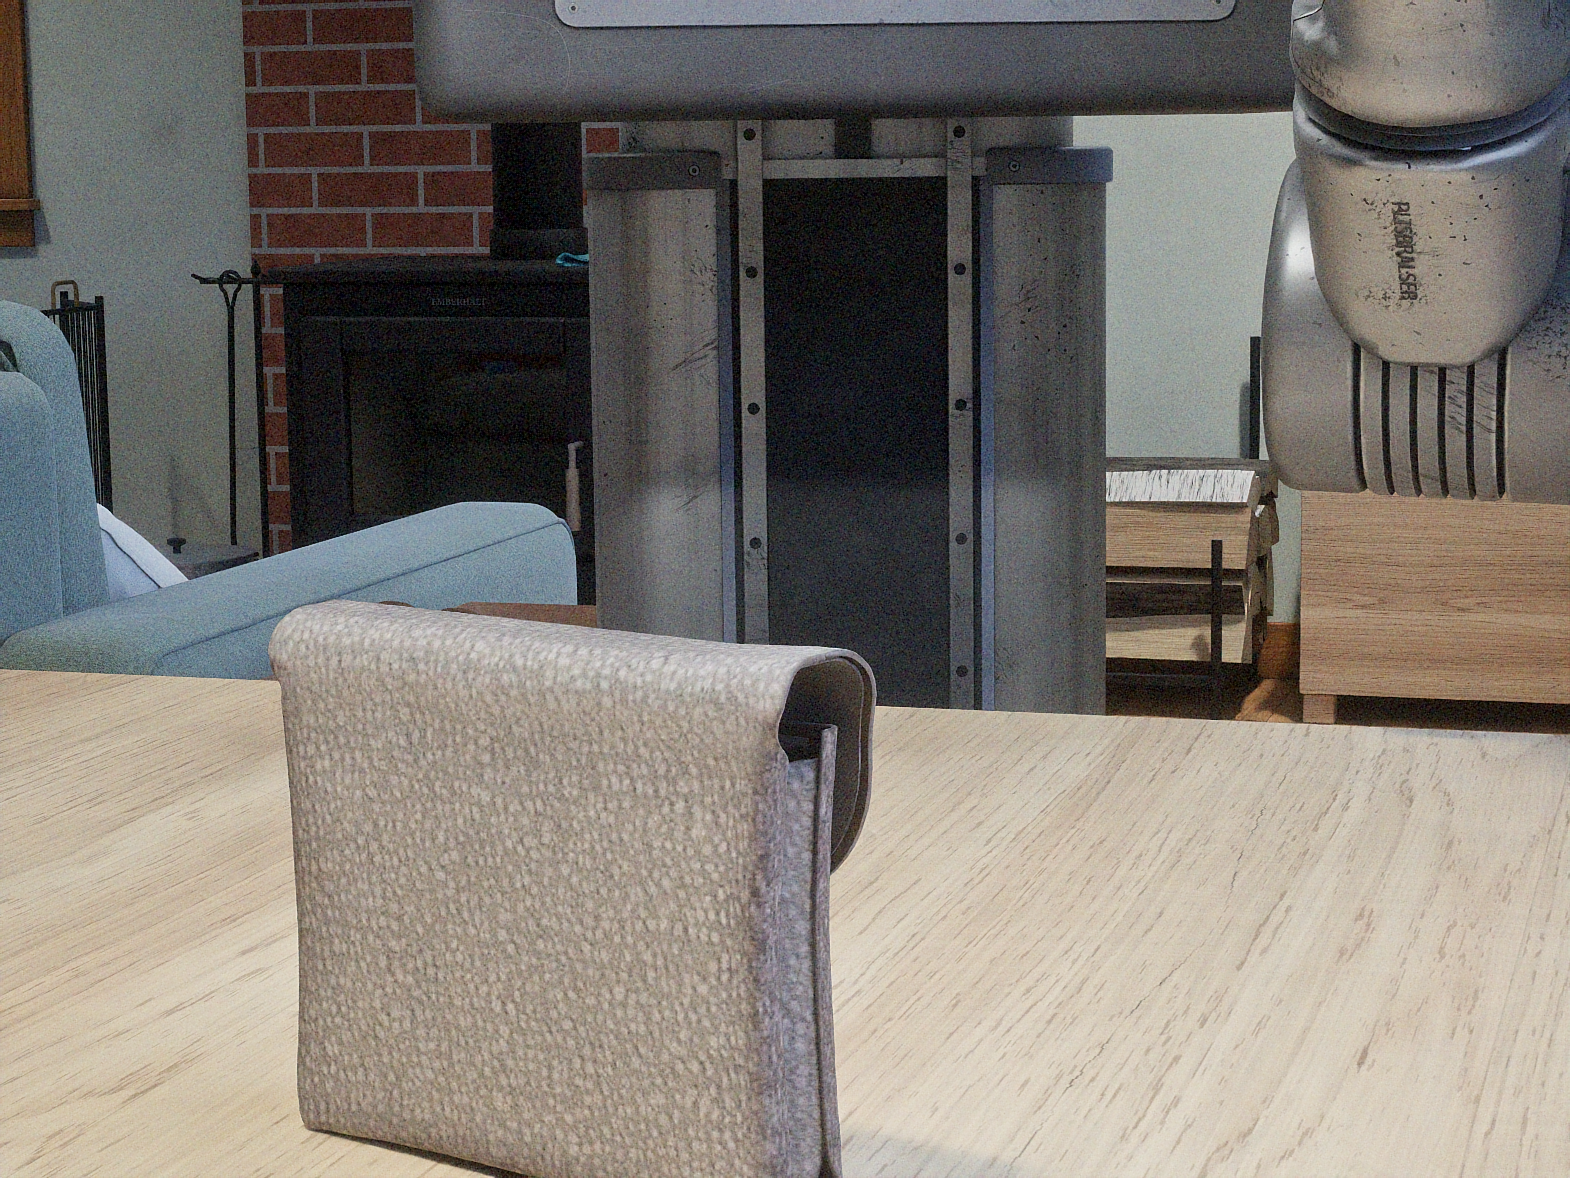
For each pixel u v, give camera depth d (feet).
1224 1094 2.036
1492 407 2.877
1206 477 16.493
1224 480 16.454
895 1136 1.959
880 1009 2.246
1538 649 15.923
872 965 2.366
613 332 4.503
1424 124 2.634
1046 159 4.462
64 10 19.388
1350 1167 1.889
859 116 3.938
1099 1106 2.014
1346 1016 2.212
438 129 18.659
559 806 1.812
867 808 1.788
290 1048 2.168
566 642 1.824
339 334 16.154
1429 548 16.014
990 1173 1.887
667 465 4.499
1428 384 2.883
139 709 3.490
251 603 7.804
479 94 3.767
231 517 18.188
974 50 3.792
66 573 7.838
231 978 2.353
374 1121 1.944
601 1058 1.815
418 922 1.895
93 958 2.417
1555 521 15.808
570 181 16.901
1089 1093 2.042
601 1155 1.827
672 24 3.761
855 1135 1.962
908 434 4.512
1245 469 16.913
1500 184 2.661
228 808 2.960
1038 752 3.178
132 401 19.634
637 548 4.527
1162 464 17.060
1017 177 4.463
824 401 4.497
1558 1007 2.228
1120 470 17.099
